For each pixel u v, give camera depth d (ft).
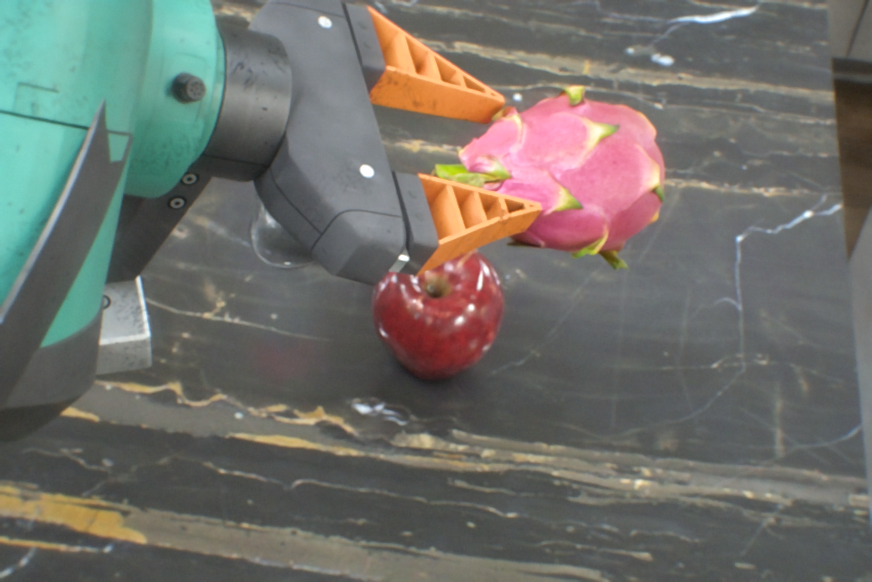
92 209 1.907
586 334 3.770
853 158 7.882
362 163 2.389
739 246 3.977
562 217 2.629
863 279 5.354
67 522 3.354
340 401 3.595
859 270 5.373
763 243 3.990
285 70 2.361
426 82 2.630
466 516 3.444
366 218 2.332
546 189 2.599
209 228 3.864
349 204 2.332
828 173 4.154
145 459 3.461
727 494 3.536
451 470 3.511
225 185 3.951
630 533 3.455
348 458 3.506
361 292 3.787
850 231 7.590
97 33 1.860
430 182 2.483
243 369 3.624
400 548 3.383
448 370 3.533
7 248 1.848
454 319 3.442
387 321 3.480
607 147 2.637
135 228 2.518
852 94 8.154
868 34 7.672
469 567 3.371
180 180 2.464
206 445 3.495
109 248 1.982
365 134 2.431
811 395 3.720
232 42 2.336
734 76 4.343
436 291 3.492
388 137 4.097
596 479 3.530
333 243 2.350
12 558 3.294
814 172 4.152
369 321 3.737
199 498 3.414
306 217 2.358
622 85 4.286
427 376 3.600
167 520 3.376
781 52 4.416
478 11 4.412
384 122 4.128
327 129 2.396
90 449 3.464
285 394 3.593
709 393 3.698
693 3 4.507
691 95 4.285
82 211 1.888
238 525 3.383
